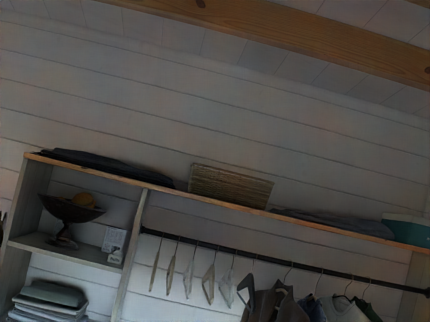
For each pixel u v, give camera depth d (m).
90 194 2.104
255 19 1.750
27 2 2.192
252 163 2.366
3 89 2.280
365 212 2.401
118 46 2.347
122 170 1.937
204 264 2.311
